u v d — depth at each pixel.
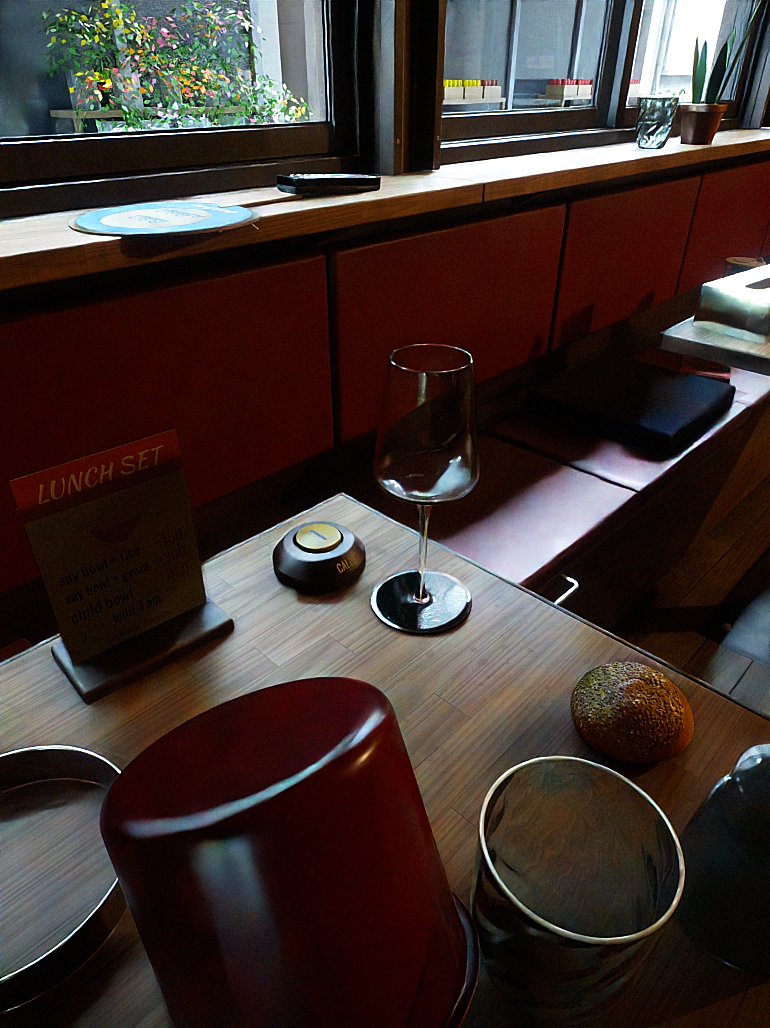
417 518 1.153
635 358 1.805
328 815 0.226
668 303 2.097
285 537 0.581
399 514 1.163
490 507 1.182
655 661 0.496
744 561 1.773
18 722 0.449
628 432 1.360
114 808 0.246
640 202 1.657
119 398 0.875
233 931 0.220
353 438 1.234
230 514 1.136
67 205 0.819
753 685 1.412
